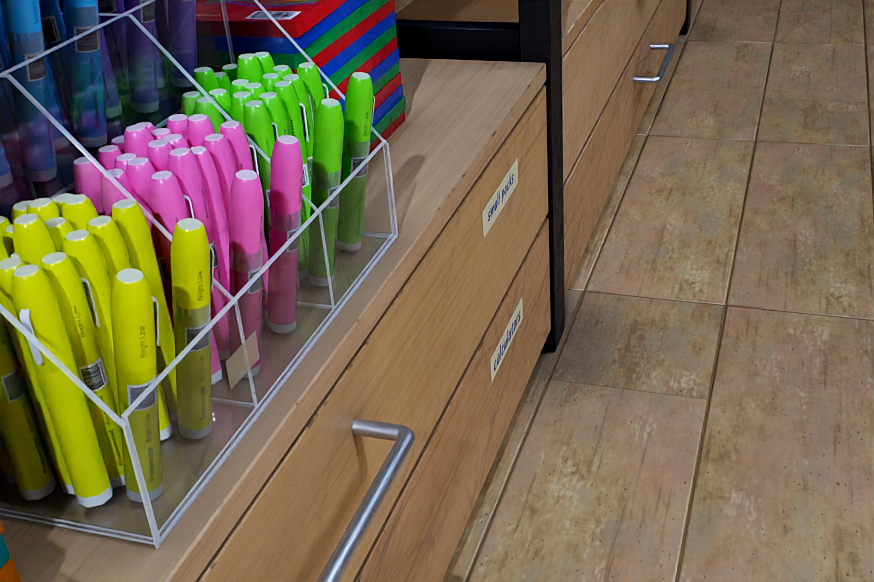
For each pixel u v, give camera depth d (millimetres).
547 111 1013
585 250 1362
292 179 535
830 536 890
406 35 1033
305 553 565
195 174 511
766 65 1940
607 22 1275
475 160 798
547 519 930
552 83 1004
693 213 1434
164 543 453
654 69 1734
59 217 458
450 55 1069
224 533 476
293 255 562
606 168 1376
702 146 1633
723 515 920
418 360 715
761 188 1487
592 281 1292
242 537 493
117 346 424
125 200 474
